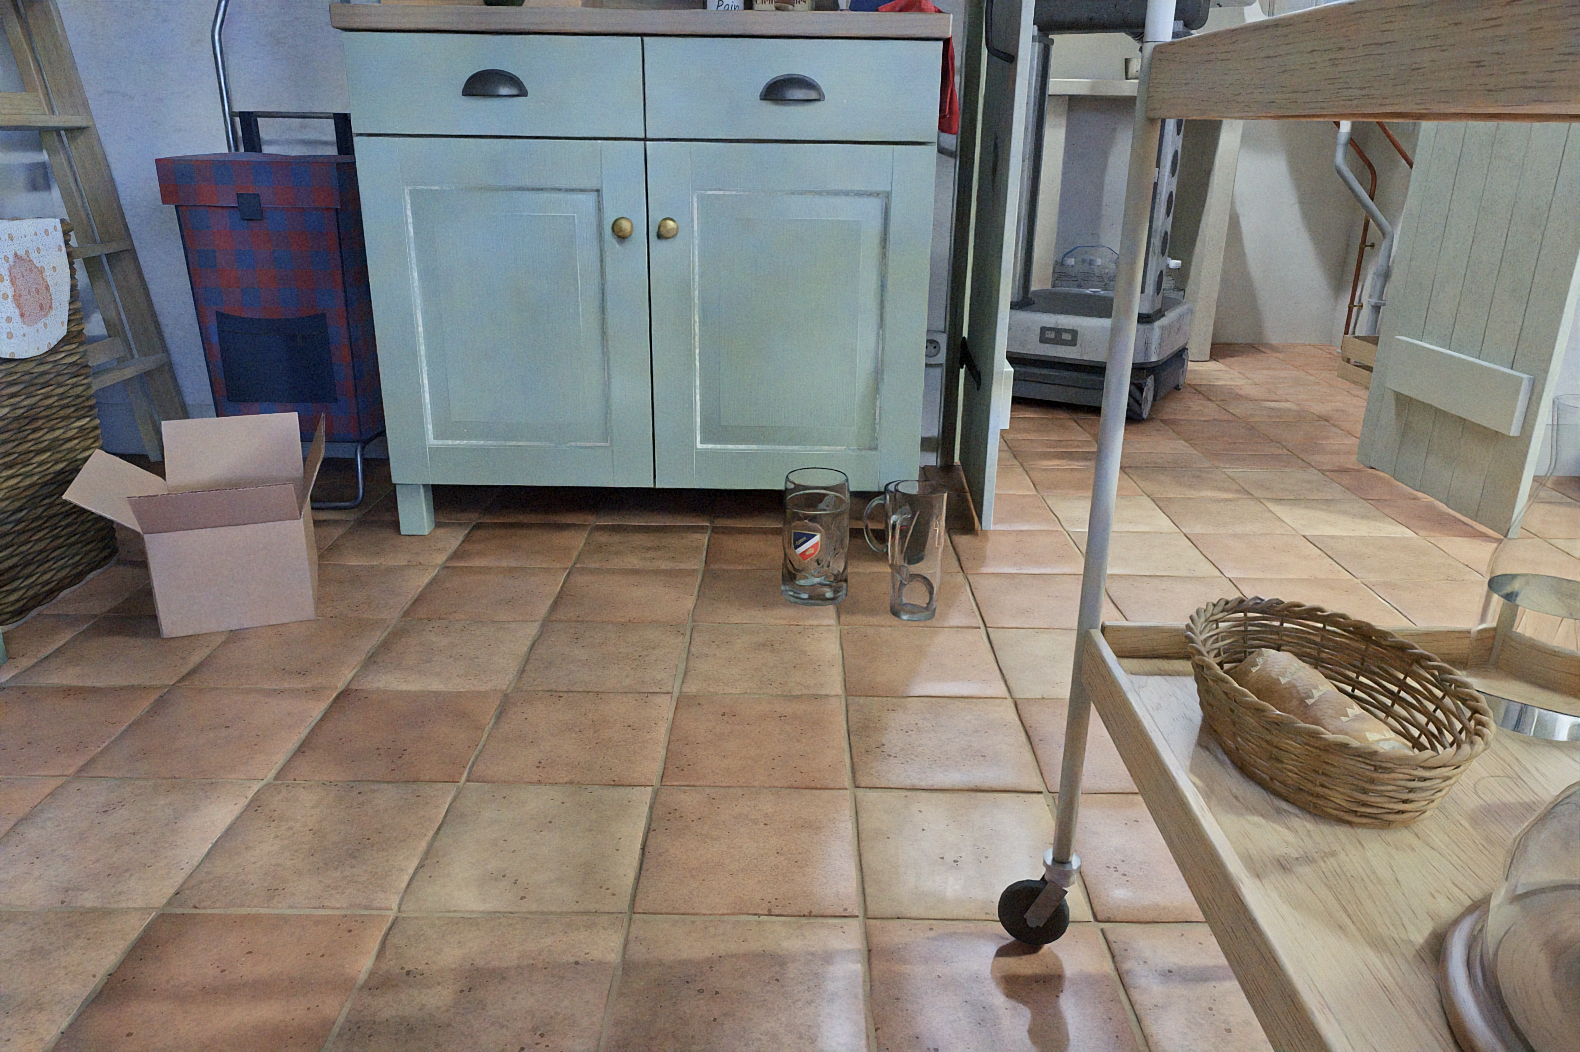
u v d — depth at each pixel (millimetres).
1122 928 1064
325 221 2003
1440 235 2261
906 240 1844
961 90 2240
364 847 1166
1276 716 700
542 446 1969
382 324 1898
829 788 1287
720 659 1589
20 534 1653
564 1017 949
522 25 1729
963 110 2254
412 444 1968
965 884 1122
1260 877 658
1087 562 906
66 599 1757
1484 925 599
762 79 1763
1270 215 3914
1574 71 354
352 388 2118
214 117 2287
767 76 1761
